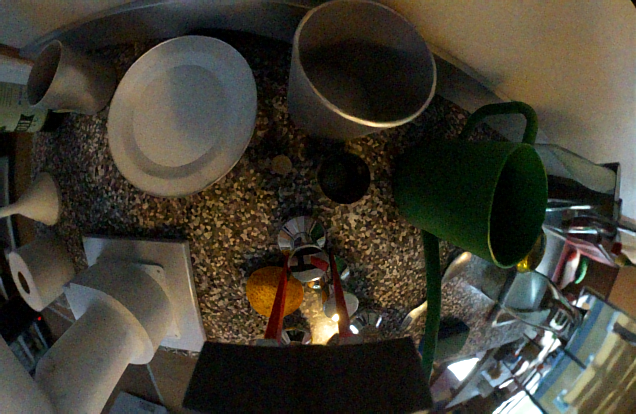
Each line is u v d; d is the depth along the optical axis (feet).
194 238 0.854
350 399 0.239
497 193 0.663
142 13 0.398
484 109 0.602
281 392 0.257
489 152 0.430
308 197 0.856
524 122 0.602
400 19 0.337
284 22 0.536
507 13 0.201
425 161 0.675
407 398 0.223
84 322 0.462
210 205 0.826
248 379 0.277
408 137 0.827
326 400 0.242
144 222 0.812
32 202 0.547
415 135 0.827
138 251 0.786
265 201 0.844
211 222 0.844
